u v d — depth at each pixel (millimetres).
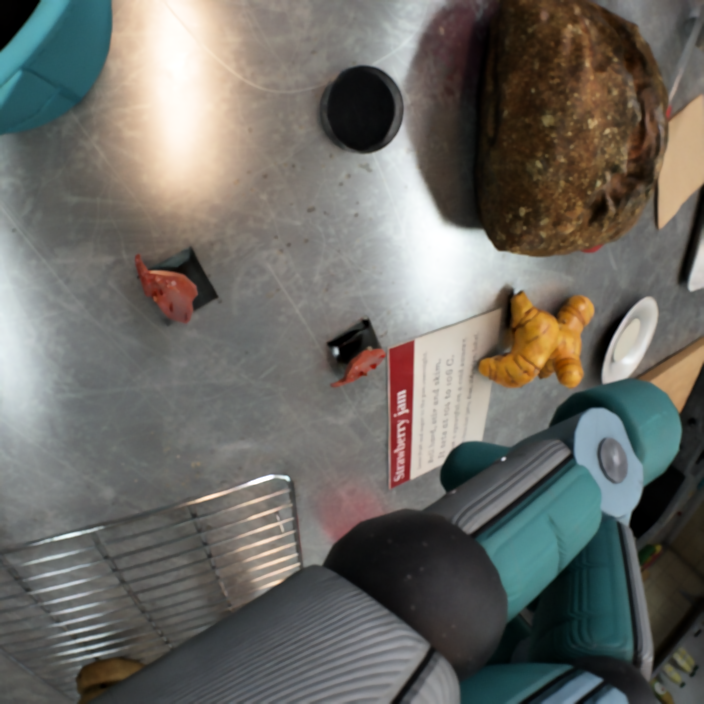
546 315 308
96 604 255
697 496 2076
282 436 283
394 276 263
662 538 2179
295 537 313
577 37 162
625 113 170
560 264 333
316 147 203
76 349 195
